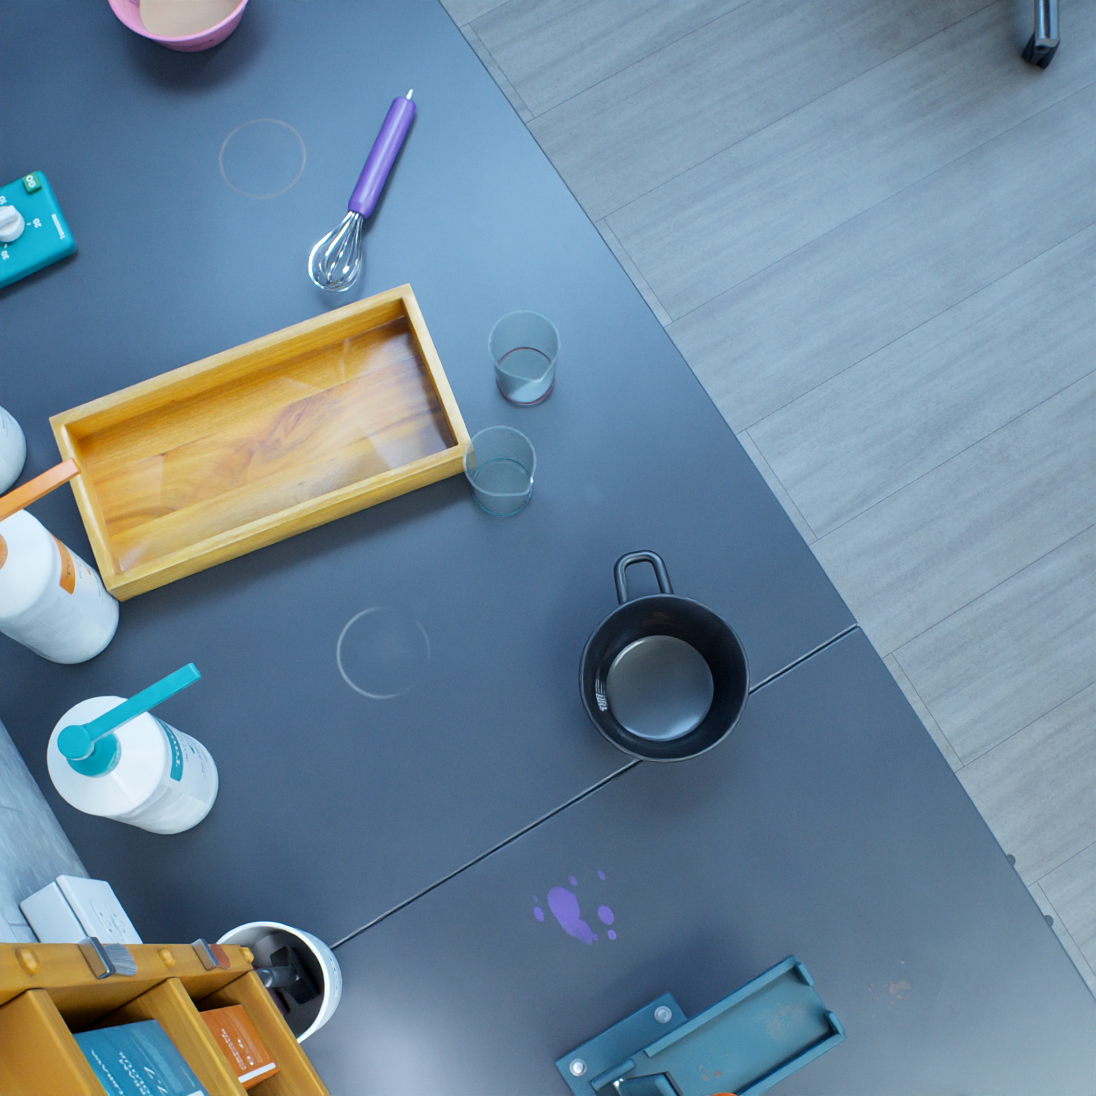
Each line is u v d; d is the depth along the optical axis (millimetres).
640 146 2431
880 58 2449
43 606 1229
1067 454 2370
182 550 1364
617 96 2442
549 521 1419
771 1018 1260
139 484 1414
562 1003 1369
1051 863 2297
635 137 2433
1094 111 2438
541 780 1392
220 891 1381
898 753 1393
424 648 1406
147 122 1467
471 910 1378
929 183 2423
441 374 1381
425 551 1416
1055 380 2384
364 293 1445
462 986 1371
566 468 1425
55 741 1180
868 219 2416
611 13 2459
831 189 2422
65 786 1175
